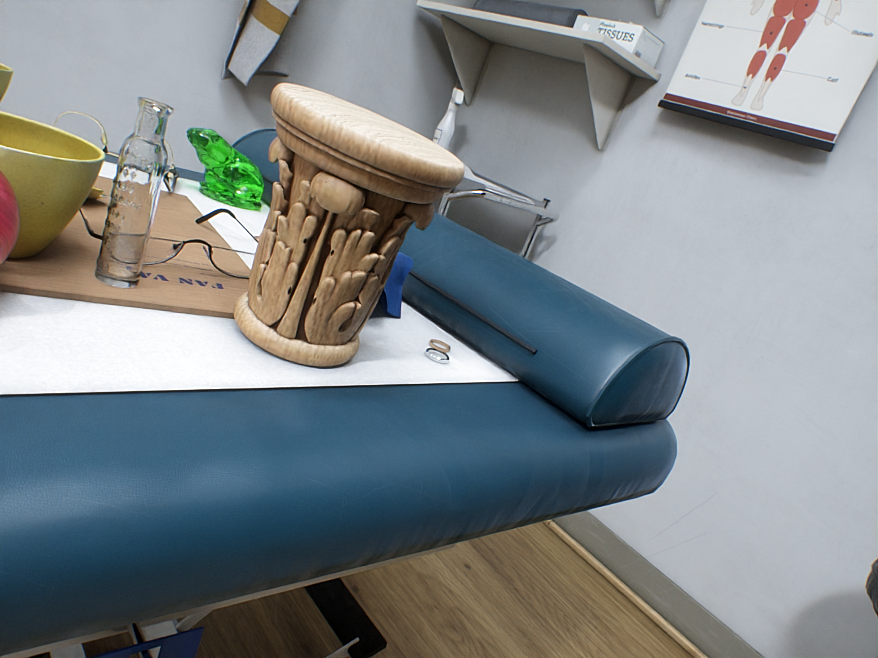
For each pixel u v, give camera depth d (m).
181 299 0.423
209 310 0.423
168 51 1.598
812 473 1.355
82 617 0.251
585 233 1.782
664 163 1.626
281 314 0.397
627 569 1.632
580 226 1.795
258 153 0.854
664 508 1.581
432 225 0.664
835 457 1.326
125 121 1.610
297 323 0.397
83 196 0.392
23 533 0.229
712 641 1.474
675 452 0.586
